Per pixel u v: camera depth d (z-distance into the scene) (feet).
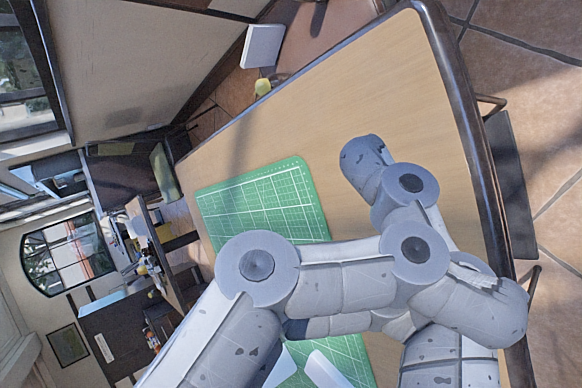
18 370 13.323
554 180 2.244
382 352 1.210
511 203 2.524
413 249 0.202
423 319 0.227
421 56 0.714
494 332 0.172
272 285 0.188
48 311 18.156
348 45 0.878
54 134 6.073
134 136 7.686
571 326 2.442
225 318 0.173
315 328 0.251
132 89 4.899
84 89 4.134
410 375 0.192
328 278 0.192
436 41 0.672
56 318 18.364
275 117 1.284
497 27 2.221
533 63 2.112
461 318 0.182
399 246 0.205
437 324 0.201
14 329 16.293
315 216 1.273
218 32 4.060
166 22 3.320
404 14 0.706
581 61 1.901
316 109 1.080
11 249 17.419
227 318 0.172
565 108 2.044
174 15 3.238
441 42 0.669
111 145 5.634
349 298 0.194
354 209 1.092
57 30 2.648
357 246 0.213
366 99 0.898
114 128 6.627
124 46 3.468
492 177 0.713
